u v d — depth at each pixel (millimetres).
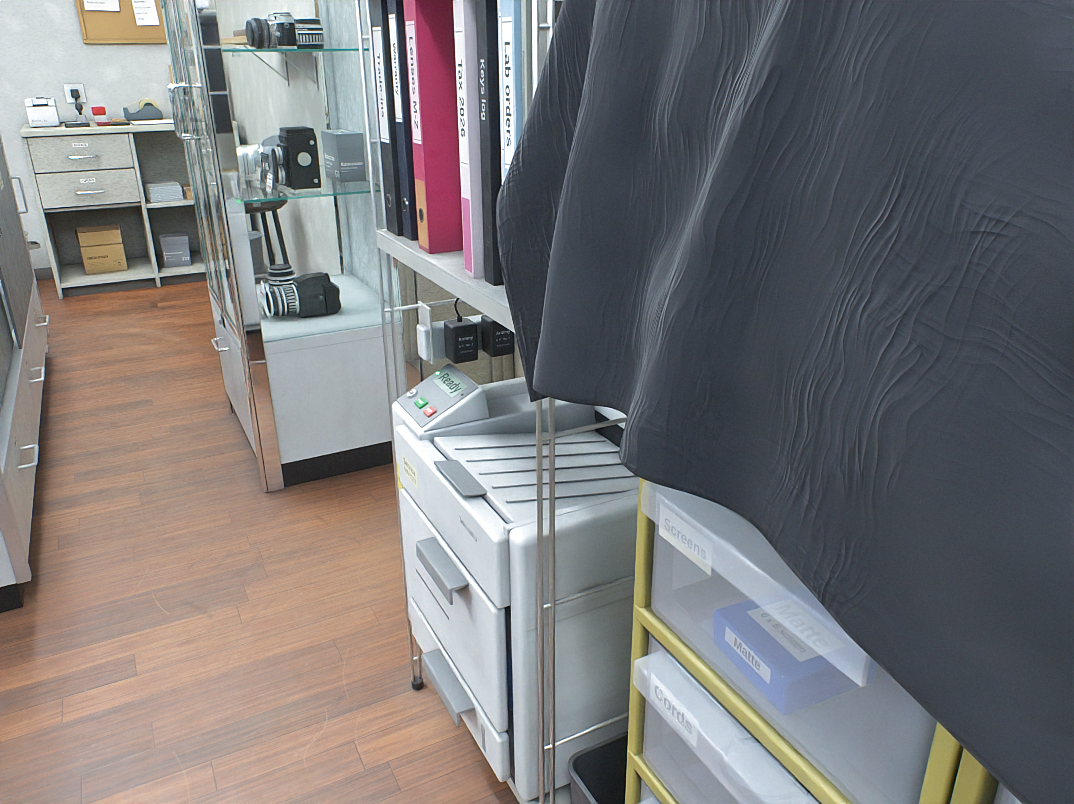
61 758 1349
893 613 400
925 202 364
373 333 2148
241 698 1471
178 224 4412
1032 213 330
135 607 1715
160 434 2494
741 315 459
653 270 551
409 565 1258
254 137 3854
